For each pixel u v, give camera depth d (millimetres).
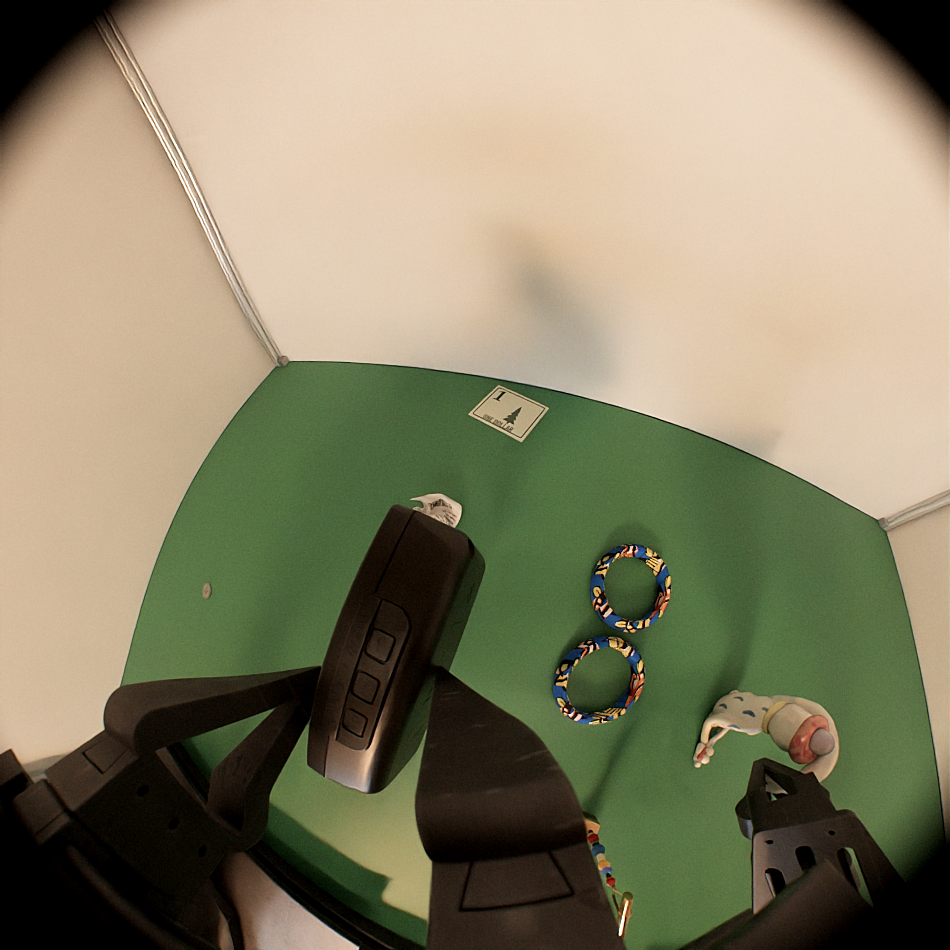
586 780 134
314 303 347
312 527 291
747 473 272
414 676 65
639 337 251
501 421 342
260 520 301
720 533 240
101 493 157
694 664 176
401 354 402
